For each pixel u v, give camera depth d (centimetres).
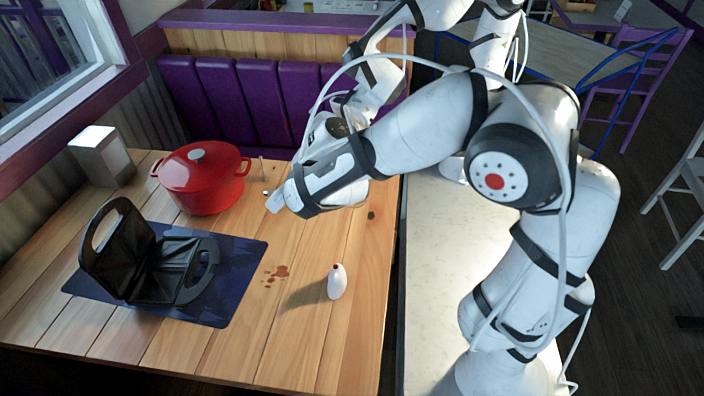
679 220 219.9
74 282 105.2
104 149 125.3
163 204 128.1
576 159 45.2
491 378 77.2
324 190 65.4
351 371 87.3
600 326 172.6
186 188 113.1
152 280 99.8
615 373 157.1
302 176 68.3
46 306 99.9
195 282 105.1
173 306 95.0
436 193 135.6
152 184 135.6
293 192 70.0
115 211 125.8
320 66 162.5
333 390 84.3
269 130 190.4
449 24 95.5
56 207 127.6
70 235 118.2
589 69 181.8
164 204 128.1
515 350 69.7
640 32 214.8
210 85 172.5
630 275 192.5
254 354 90.4
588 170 46.3
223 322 96.3
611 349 164.6
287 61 162.3
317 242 115.5
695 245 206.2
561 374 87.0
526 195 42.7
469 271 111.1
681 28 244.5
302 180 68.2
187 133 203.3
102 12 140.7
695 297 182.6
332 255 111.8
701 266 195.9
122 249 96.4
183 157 123.3
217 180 115.6
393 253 181.5
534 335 61.6
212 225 120.9
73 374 141.2
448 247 117.7
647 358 161.4
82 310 99.0
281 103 176.0
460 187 137.8
